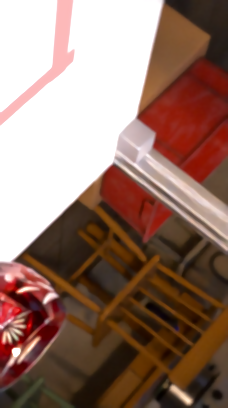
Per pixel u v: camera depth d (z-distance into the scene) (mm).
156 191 1236
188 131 2531
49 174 1074
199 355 3683
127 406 3968
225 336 3731
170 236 5349
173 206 1228
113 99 1085
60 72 895
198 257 4868
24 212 1091
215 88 2614
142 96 2530
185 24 2645
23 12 747
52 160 1050
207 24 3872
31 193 1066
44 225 1195
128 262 4346
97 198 2787
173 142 2508
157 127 2530
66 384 4893
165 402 4567
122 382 4085
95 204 2815
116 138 1202
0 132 872
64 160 1085
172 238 5345
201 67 2650
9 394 3871
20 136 920
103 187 2706
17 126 897
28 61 818
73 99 975
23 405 3546
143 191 2537
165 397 4563
